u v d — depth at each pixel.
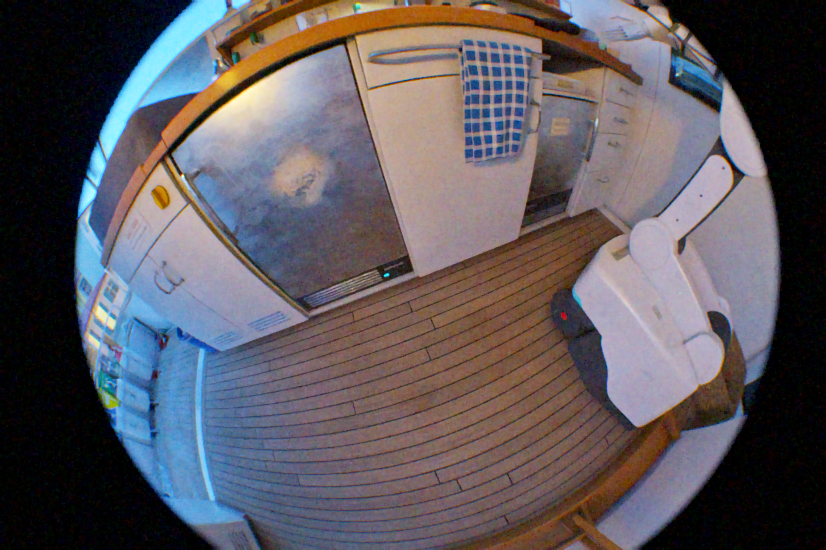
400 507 0.356
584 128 0.556
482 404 0.570
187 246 0.320
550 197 0.812
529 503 0.303
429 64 0.294
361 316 0.848
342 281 0.728
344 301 0.797
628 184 0.822
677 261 0.247
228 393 0.619
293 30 0.313
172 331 0.916
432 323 0.787
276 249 0.512
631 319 0.324
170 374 0.628
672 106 0.276
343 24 0.170
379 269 0.755
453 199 0.598
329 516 0.305
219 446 0.407
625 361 0.338
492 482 0.389
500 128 0.397
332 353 0.753
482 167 0.543
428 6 0.176
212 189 0.300
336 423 0.569
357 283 0.763
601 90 0.403
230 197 0.342
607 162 0.695
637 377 0.298
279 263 0.550
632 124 0.591
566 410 0.488
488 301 0.809
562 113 0.490
